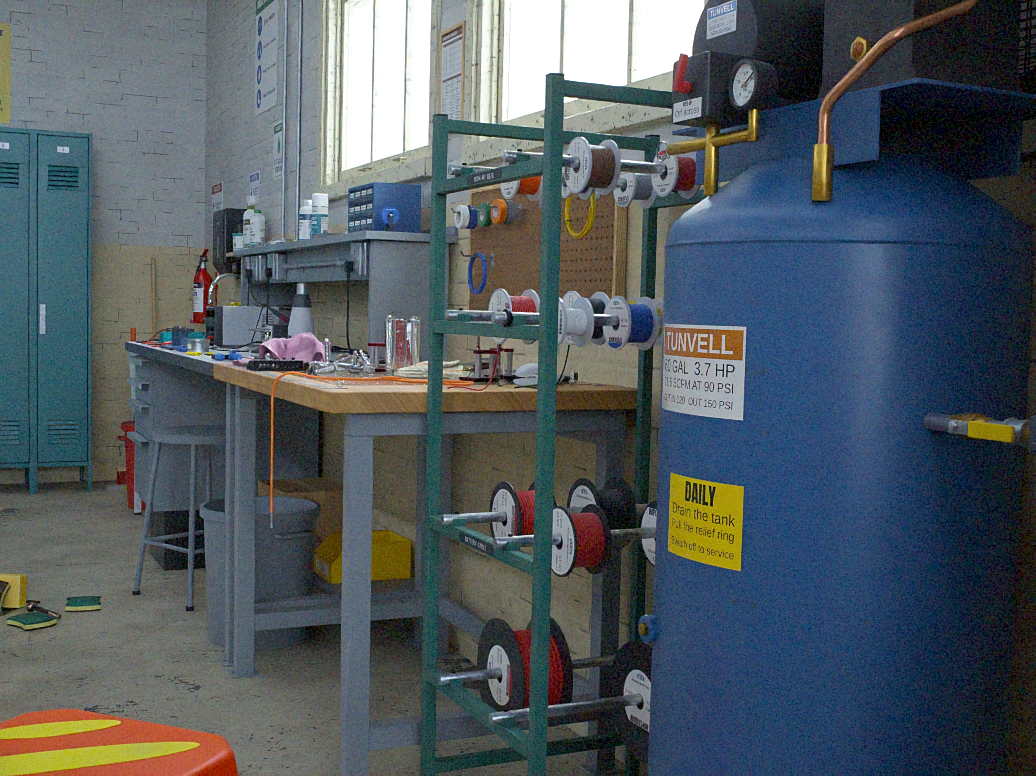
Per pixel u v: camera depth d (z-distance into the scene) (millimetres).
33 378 6663
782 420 1547
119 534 5630
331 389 2547
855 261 1505
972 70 1550
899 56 1520
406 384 2757
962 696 1568
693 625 1653
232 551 3623
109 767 1689
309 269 4488
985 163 1666
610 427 2803
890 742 1542
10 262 6568
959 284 1516
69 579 4698
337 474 4992
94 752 1740
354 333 4777
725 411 1597
